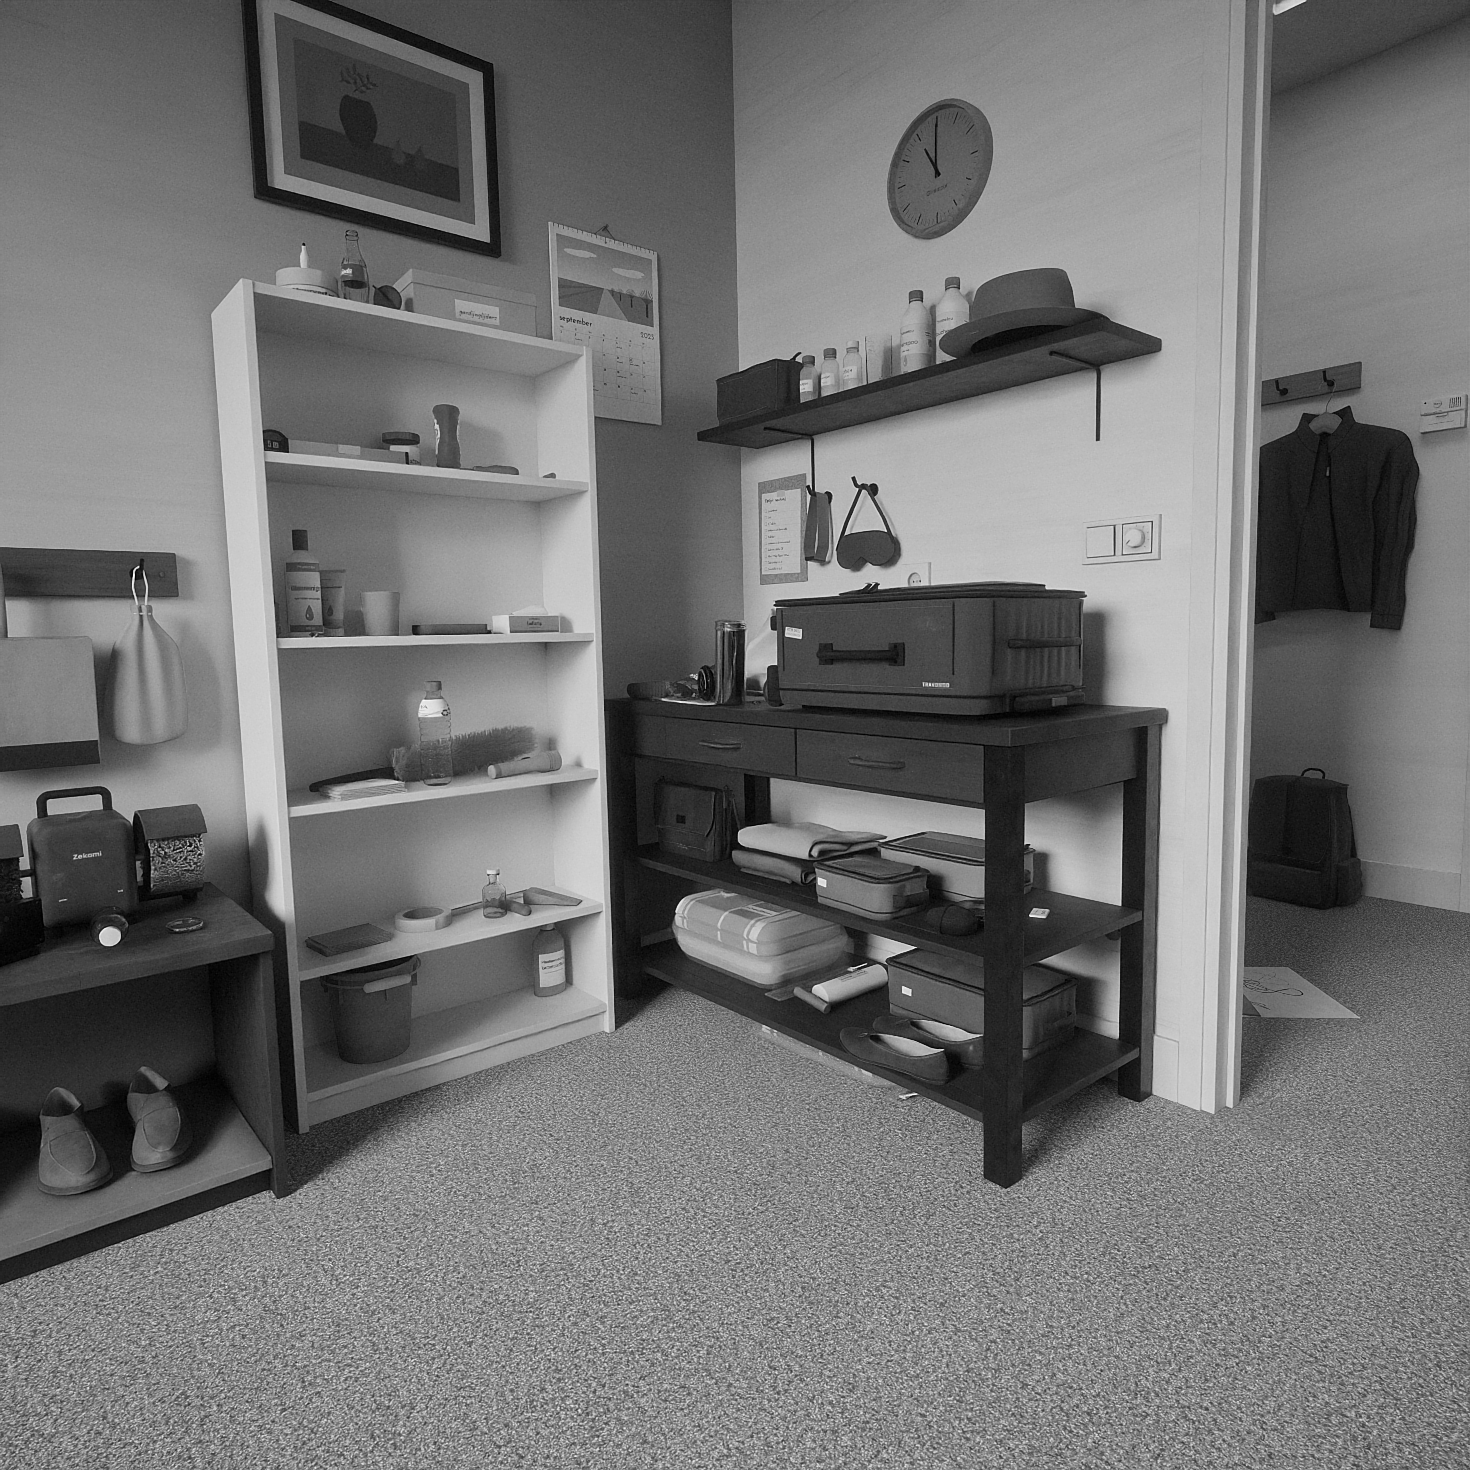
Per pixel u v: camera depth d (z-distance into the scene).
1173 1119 1.749
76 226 1.662
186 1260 1.407
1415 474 2.901
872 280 2.229
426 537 2.067
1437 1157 1.607
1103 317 1.636
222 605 1.842
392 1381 1.169
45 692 1.606
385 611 1.873
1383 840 3.101
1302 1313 1.251
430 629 1.921
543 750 2.278
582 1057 2.058
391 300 1.790
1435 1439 1.055
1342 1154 1.622
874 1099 1.847
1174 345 1.714
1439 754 2.967
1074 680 1.719
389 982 1.856
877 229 2.206
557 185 2.233
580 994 2.231
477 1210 1.515
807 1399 1.128
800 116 2.362
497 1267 1.377
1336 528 3.077
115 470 1.719
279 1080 1.546
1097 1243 1.402
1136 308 1.761
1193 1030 1.773
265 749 1.731
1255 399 1.665
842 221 2.285
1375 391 3.022
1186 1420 1.087
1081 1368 1.167
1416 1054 1.989
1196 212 1.668
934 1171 1.597
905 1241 1.416
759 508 2.579
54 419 1.659
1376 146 2.970
